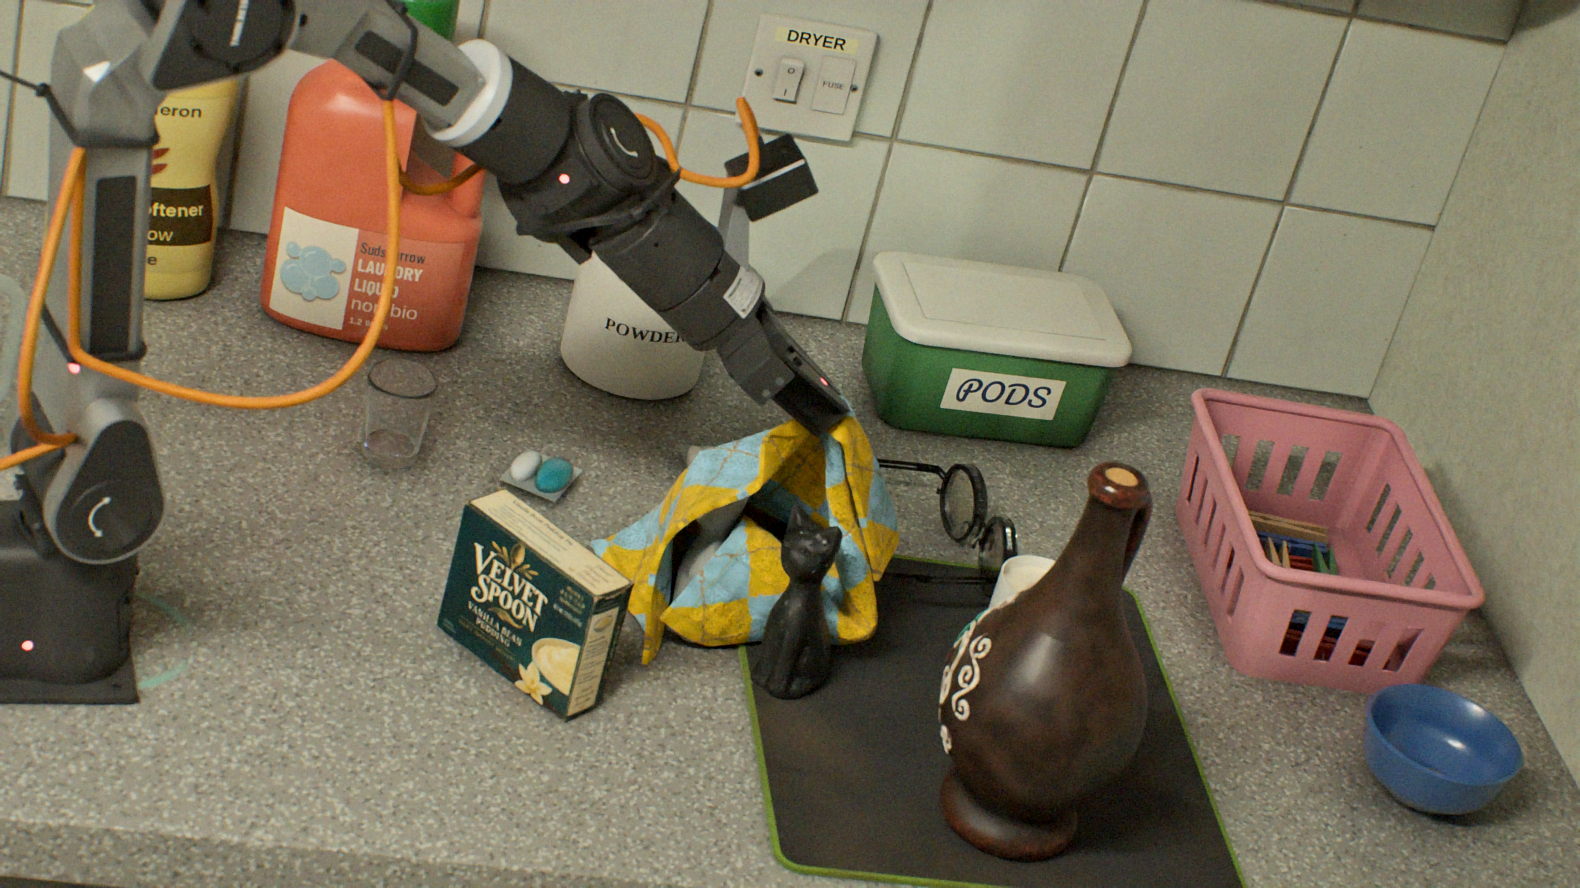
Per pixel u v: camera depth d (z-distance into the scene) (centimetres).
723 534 171.6
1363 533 201.2
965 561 189.2
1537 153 201.0
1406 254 216.3
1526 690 192.1
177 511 173.0
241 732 156.8
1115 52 204.2
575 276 208.7
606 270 192.8
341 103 185.8
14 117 197.0
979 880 160.2
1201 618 190.1
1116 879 163.3
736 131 204.0
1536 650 191.5
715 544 171.7
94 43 138.8
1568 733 185.9
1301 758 178.8
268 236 192.8
